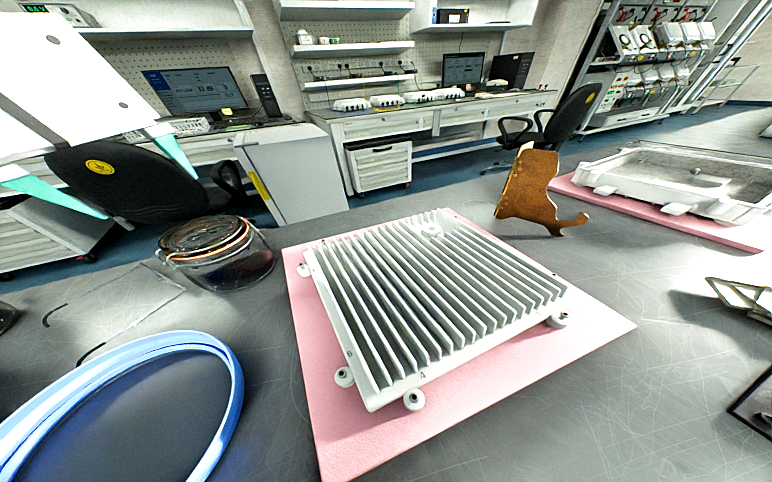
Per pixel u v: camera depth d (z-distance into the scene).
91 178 0.924
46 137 0.168
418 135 2.855
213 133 1.450
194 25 1.609
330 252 0.310
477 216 0.438
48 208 1.471
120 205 1.049
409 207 0.484
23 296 0.337
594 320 0.238
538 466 0.161
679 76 3.244
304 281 0.311
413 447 0.174
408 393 0.184
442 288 0.241
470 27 2.063
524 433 0.176
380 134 1.899
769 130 0.685
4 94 0.152
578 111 1.753
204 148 1.494
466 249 0.295
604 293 0.276
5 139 0.155
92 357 0.251
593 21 2.551
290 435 0.184
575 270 0.309
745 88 4.540
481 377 0.201
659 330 0.235
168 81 1.595
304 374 0.212
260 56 1.837
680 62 3.284
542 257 0.334
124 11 1.461
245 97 1.973
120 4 1.438
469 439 0.175
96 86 0.181
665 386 0.195
